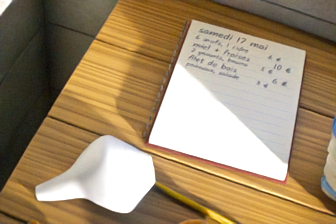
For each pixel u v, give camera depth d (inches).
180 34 31.39
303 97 29.65
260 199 25.60
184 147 26.23
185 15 32.38
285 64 30.22
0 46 34.22
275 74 29.68
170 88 28.25
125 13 31.92
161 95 28.60
